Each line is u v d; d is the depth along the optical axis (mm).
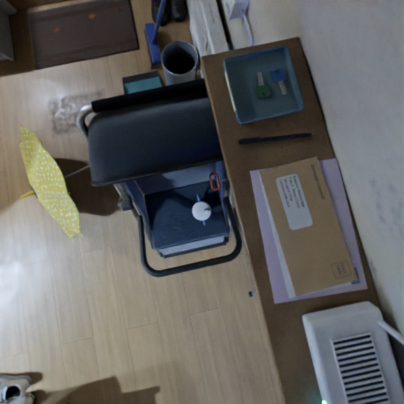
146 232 1145
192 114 595
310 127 475
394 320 408
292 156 467
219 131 474
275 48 480
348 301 433
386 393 383
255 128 474
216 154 572
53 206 1232
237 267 1518
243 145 470
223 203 1087
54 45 1707
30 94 1666
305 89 485
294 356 421
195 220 1104
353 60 374
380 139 356
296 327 427
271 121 476
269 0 591
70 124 1638
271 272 437
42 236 1541
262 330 1470
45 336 1464
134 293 1497
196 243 1146
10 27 1731
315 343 394
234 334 1467
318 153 468
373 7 322
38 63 1685
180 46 1295
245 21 738
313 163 460
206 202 1115
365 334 393
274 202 451
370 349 390
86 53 1695
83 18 1735
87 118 1644
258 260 442
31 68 1691
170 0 1740
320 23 430
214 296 1495
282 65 489
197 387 1429
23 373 1437
